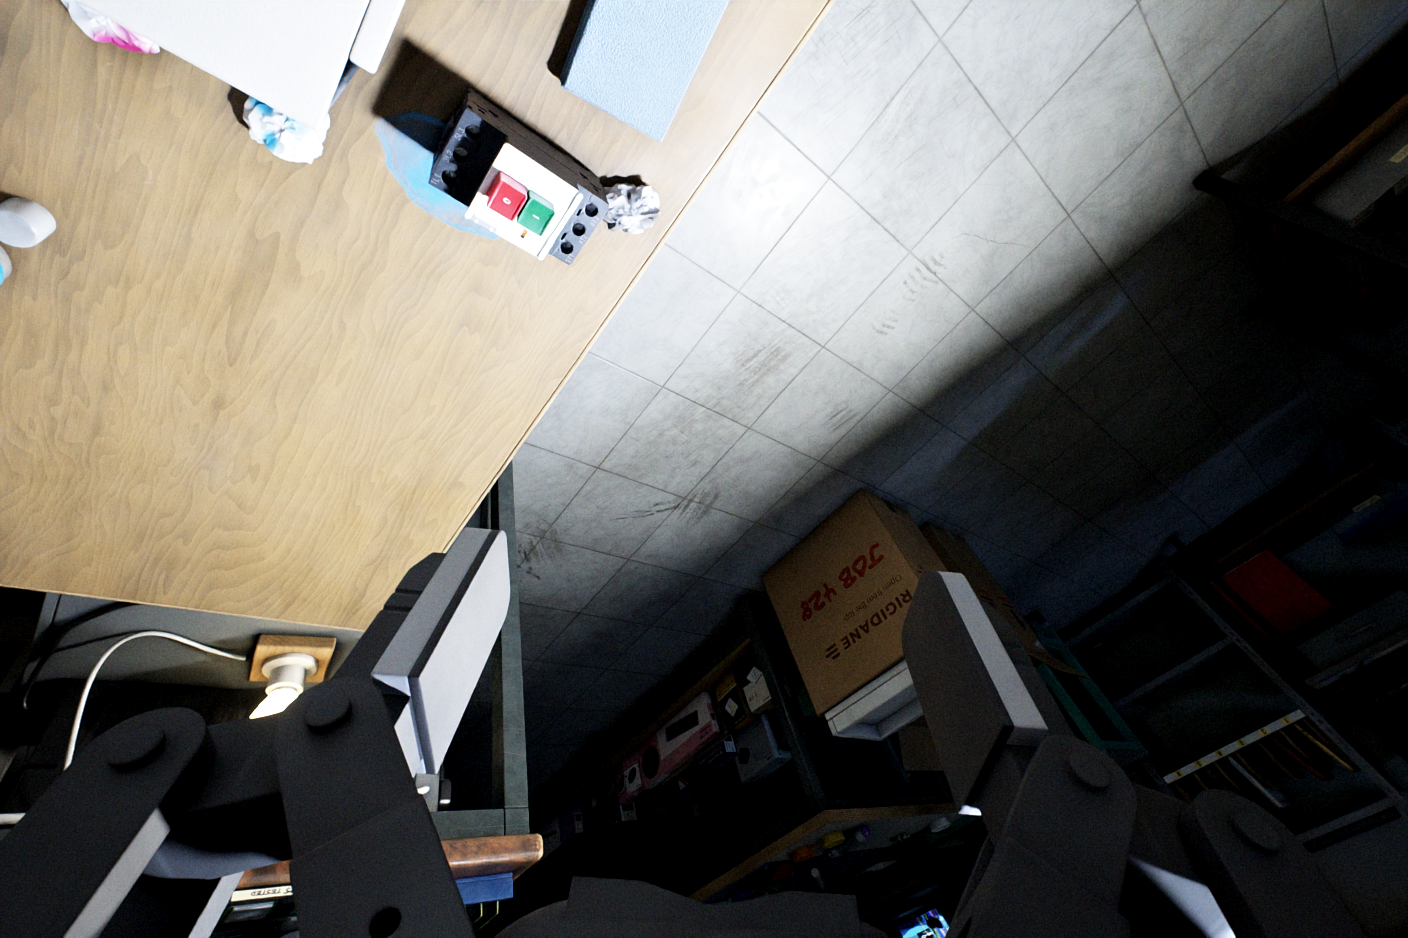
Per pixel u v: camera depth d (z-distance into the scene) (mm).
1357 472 2551
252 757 75
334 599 572
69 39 280
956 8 1081
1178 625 3263
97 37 269
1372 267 1447
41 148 302
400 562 563
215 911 74
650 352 1392
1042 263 1539
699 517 1843
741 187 1192
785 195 1228
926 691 113
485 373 455
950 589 112
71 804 63
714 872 1899
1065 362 1829
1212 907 74
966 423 1896
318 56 210
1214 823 76
